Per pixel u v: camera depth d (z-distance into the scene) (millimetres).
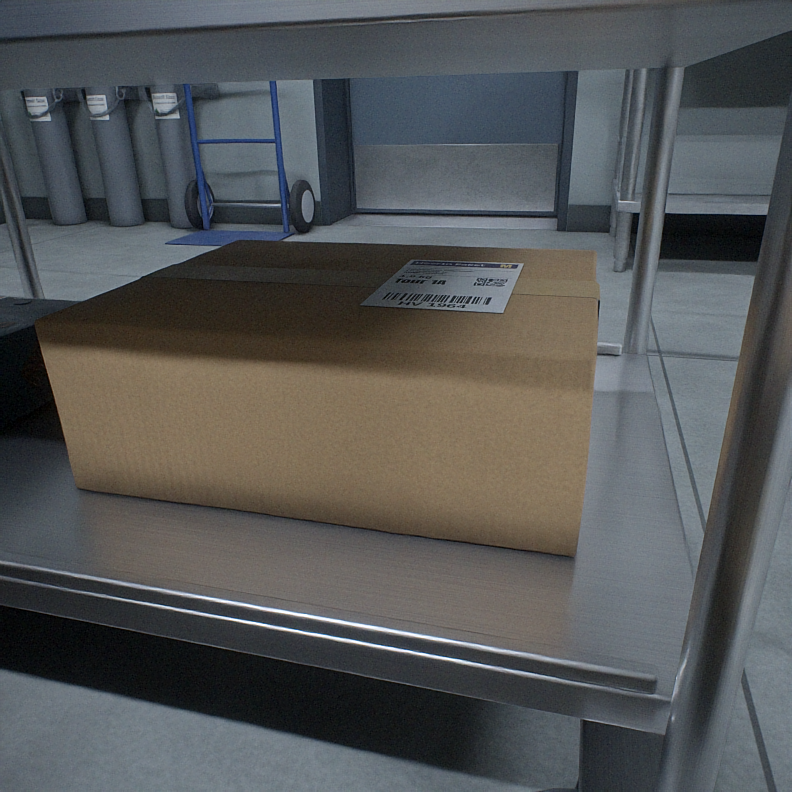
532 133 2729
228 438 448
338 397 413
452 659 346
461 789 491
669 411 1074
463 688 350
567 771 503
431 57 413
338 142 2805
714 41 342
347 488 440
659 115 656
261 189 2810
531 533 418
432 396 397
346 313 450
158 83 734
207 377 433
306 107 2627
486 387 386
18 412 621
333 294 496
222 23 248
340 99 2786
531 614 374
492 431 396
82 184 3020
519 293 486
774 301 215
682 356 1301
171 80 663
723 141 2308
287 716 553
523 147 2757
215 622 379
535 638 357
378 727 542
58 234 2740
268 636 373
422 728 540
